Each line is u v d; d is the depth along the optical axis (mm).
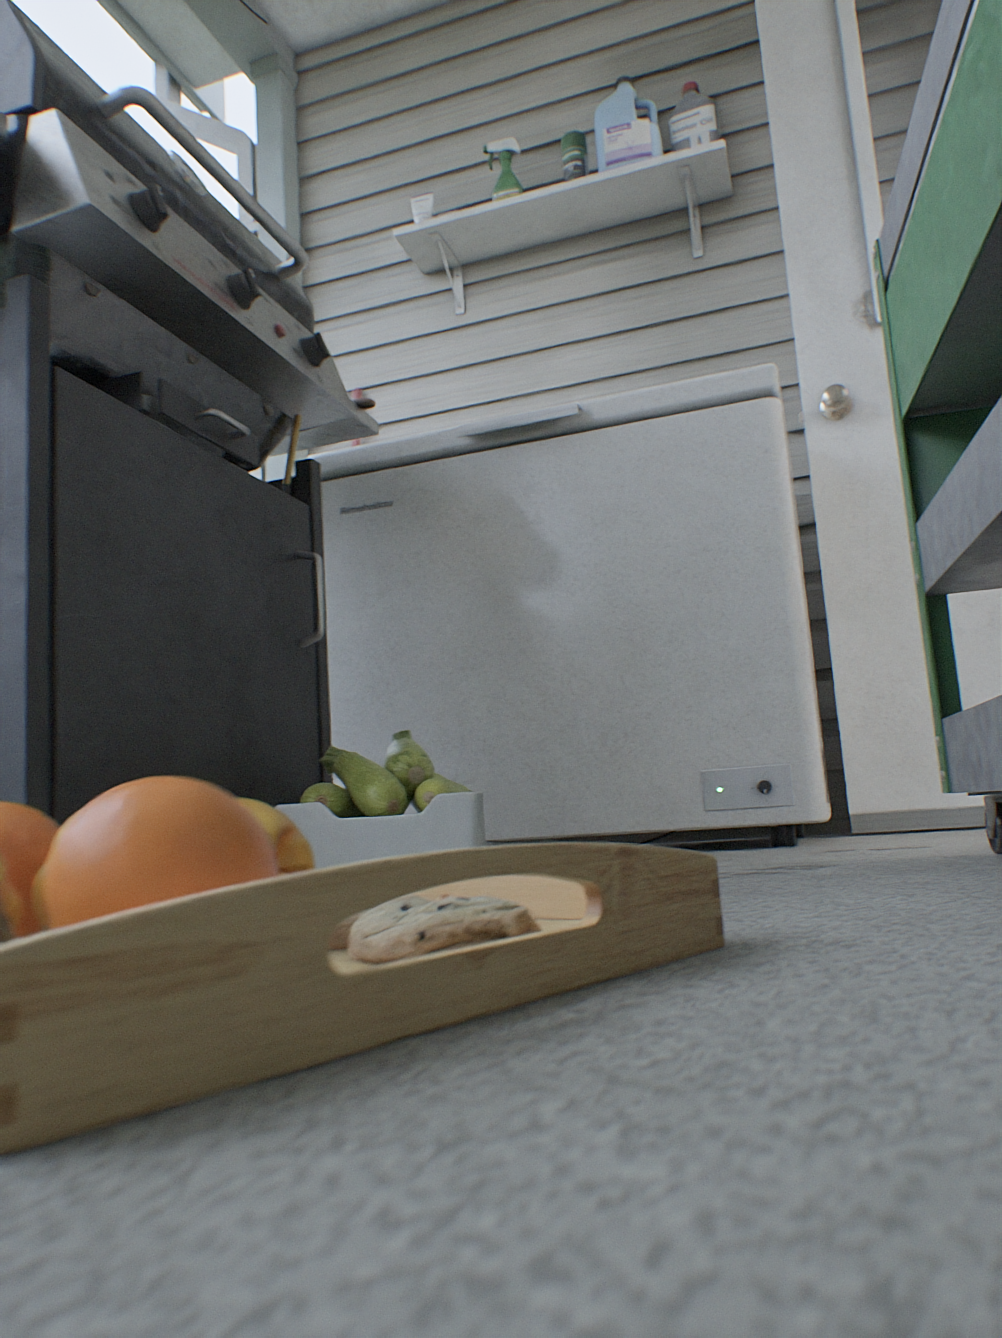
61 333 1168
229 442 1370
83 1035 259
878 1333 136
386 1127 244
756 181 2475
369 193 2835
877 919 601
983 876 859
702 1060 290
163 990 278
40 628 1013
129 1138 249
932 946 480
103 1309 158
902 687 2018
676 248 2515
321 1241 178
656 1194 190
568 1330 142
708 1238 169
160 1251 179
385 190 2826
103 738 1075
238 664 1338
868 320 2127
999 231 844
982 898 682
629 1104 251
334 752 1291
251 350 1382
